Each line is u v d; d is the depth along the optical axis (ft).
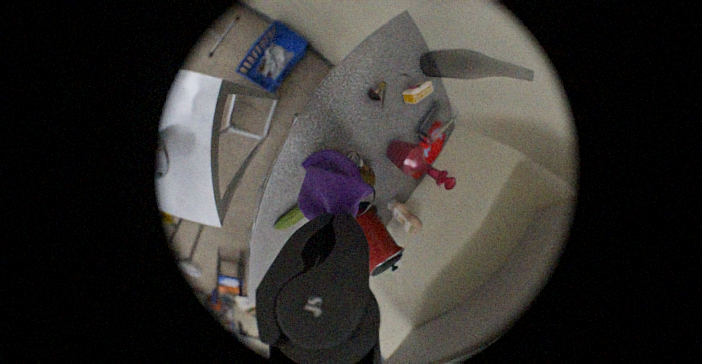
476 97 1.040
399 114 1.111
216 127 0.383
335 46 1.706
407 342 0.619
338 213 0.430
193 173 0.313
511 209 0.911
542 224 0.404
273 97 1.688
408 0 0.451
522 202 0.817
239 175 1.057
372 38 0.625
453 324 0.505
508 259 0.660
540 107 0.370
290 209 0.970
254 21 0.925
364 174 0.942
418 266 1.468
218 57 0.900
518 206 0.847
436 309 0.947
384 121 1.064
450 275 1.118
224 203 0.667
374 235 1.084
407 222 1.410
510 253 0.700
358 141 1.029
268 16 0.951
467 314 0.503
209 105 0.278
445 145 1.920
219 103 0.331
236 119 2.005
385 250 0.968
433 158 1.701
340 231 0.307
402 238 1.838
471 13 0.277
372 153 1.169
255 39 1.263
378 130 1.079
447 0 0.289
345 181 0.532
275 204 0.866
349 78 0.732
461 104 1.355
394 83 0.918
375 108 0.956
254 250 0.903
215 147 0.424
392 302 1.376
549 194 0.513
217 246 2.560
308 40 1.744
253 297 1.267
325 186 0.523
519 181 0.918
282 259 0.186
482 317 0.319
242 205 2.965
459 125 1.802
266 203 0.815
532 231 0.519
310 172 0.616
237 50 1.144
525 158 0.899
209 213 0.448
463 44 0.595
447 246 1.344
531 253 0.363
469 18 0.328
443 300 0.974
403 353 0.426
